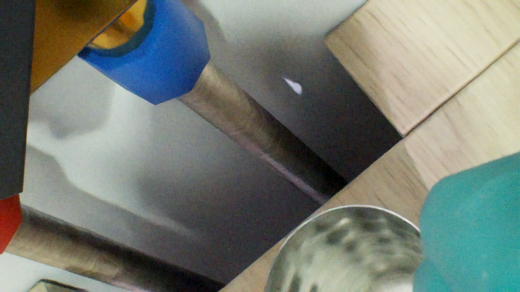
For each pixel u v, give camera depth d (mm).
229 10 316
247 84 357
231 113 291
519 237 58
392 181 332
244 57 342
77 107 308
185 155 369
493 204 61
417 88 338
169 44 240
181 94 257
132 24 230
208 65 274
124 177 356
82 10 203
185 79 253
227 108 288
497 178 63
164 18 236
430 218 66
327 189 376
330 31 362
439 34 341
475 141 325
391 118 339
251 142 314
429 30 343
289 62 362
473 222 61
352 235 255
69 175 335
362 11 355
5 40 168
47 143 314
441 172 327
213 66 278
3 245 263
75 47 211
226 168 396
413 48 343
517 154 65
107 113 320
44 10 197
